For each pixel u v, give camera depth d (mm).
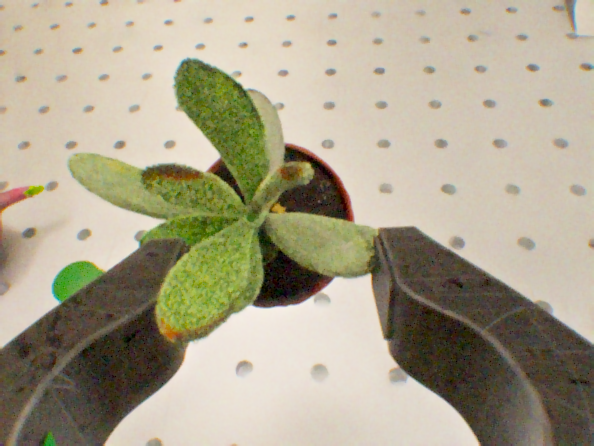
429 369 83
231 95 98
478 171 369
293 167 89
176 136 423
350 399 276
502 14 489
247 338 304
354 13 514
